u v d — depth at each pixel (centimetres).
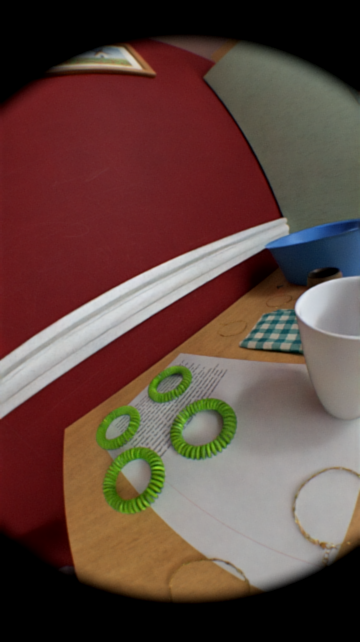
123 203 29.0
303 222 55.4
